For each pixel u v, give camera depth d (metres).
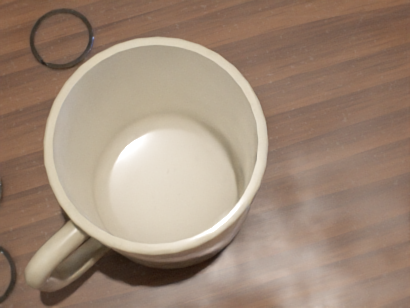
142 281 0.375
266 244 0.378
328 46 0.400
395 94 0.394
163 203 0.379
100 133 0.361
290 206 0.382
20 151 0.390
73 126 0.322
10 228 0.382
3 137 0.392
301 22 0.403
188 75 0.330
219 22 0.404
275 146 0.389
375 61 0.398
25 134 0.392
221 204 0.379
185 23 0.404
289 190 0.384
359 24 0.403
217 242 0.313
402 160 0.386
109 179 0.382
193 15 0.405
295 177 0.385
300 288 0.373
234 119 0.341
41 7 0.408
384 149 0.387
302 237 0.378
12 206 0.384
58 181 0.292
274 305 0.371
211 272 0.375
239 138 0.352
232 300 0.372
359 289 0.372
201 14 0.405
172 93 0.356
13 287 0.374
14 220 0.382
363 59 0.398
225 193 0.380
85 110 0.327
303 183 0.384
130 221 0.377
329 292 0.372
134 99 0.356
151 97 0.360
